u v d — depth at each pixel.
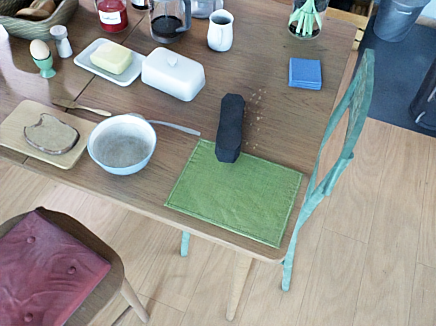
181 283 1.580
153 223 1.718
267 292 1.576
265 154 1.011
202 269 1.616
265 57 1.213
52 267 1.102
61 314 1.038
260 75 1.169
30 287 1.068
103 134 0.968
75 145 0.988
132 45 1.216
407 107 2.161
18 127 1.011
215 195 0.935
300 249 1.682
